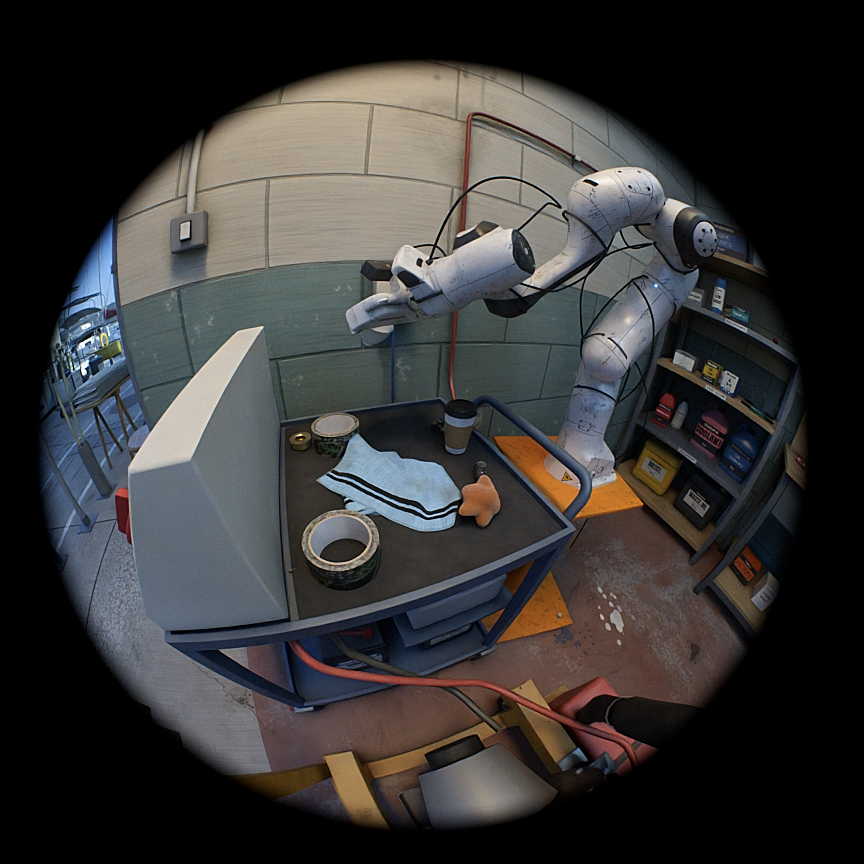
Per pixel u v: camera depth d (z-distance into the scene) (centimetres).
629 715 18.0
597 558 120.7
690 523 120.3
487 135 46.1
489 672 79.6
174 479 14.9
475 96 36.7
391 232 56.8
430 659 73.3
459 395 91.3
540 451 78.8
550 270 40.5
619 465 168.0
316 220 48.9
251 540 24.2
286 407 71.1
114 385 131.5
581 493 46.2
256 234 45.2
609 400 56.1
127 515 18.9
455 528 44.5
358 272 59.9
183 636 22.4
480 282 34.7
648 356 126.3
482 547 41.5
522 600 55.0
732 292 83.3
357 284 61.4
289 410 71.9
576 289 85.2
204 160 28.0
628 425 154.6
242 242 44.9
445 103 37.4
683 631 78.0
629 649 78.8
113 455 158.1
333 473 53.8
